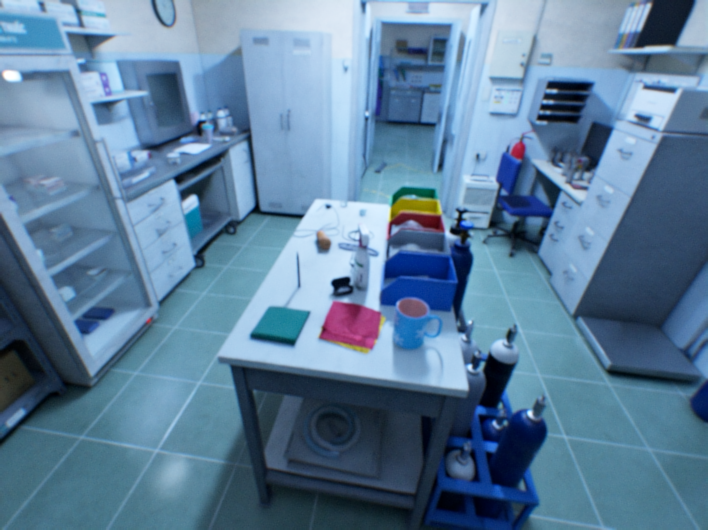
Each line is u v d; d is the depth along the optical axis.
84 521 1.368
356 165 4.077
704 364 2.121
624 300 2.401
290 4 3.212
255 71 3.172
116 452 1.604
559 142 3.488
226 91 3.702
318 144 3.439
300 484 1.326
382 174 5.481
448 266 1.246
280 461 1.376
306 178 3.646
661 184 1.977
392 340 1.034
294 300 1.186
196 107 3.585
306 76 3.132
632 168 2.051
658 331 2.330
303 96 3.225
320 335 1.025
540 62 3.157
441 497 1.338
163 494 1.460
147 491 1.468
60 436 1.662
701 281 2.198
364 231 1.150
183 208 2.837
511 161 3.007
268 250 3.276
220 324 2.373
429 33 8.761
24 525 1.351
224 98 3.744
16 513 1.385
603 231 2.265
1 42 1.266
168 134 2.969
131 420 1.744
